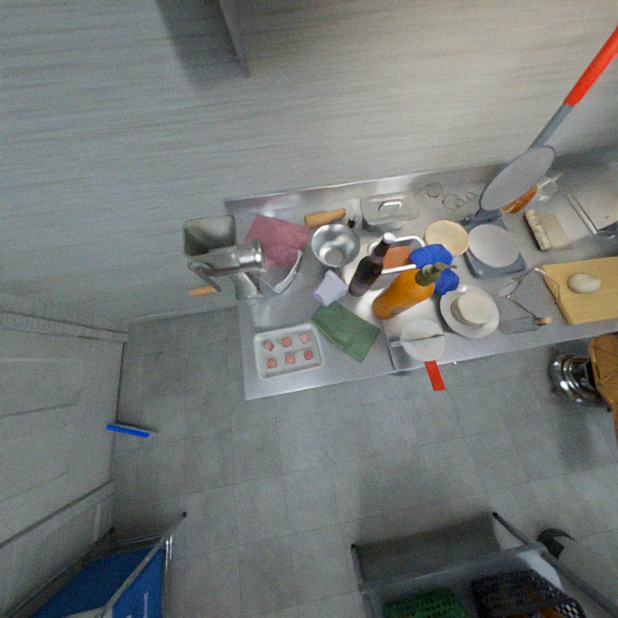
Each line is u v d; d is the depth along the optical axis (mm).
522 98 472
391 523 1096
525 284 568
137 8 278
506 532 1084
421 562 1048
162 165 477
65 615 715
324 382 492
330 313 541
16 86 325
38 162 428
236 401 1278
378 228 597
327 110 429
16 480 811
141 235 674
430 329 475
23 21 273
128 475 1163
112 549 1067
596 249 601
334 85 392
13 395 842
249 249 395
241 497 1132
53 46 295
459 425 1235
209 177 524
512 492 1135
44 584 810
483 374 1322
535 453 1191
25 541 785
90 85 338
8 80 318
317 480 1154
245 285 518
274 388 488
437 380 437
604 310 530
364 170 584
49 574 844
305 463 1179
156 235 685
